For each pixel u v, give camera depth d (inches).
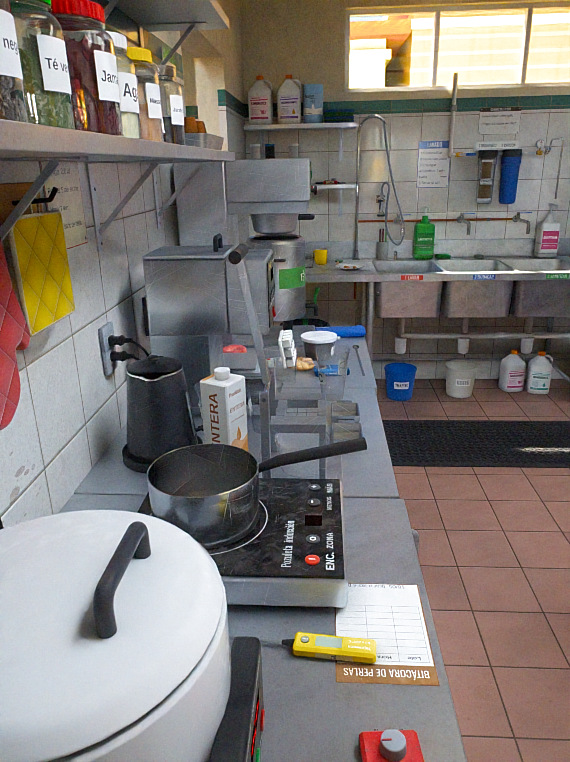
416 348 170.05
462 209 156.19
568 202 154.02
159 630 18.87
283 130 151.36
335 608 34.23
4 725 15.84
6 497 37.65
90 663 17.58
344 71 146.63
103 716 16.41
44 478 42.78
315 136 152.17
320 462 45.71
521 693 70.18
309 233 160.69
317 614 33.85
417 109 148.59
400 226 158.63
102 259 53.98
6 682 16.97
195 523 34.86
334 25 143.32
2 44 23.18
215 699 20.07
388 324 168.11
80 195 48.55
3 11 23.11
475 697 69.79
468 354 169.74
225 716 20.96
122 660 17.74
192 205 77.63
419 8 142.73
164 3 56.40
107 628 18.29
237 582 33.44
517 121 147.98
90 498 46.34
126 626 18.91
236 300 56.15
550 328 163.03
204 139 59.21
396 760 24.50
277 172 75.58
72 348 47.54
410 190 155.33
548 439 133.65
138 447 49.78
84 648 18.05
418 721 27.23
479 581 89.05
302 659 30.79
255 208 77.78
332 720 27.38
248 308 44.77
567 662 74.36
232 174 75.99
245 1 142.70
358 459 51.49
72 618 19.06
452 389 158.53
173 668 17.98
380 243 156.29
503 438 134.49
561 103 146.20
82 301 49.51
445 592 86.93
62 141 24.35
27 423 40.31
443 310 144.39
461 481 117.04
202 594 20.59
